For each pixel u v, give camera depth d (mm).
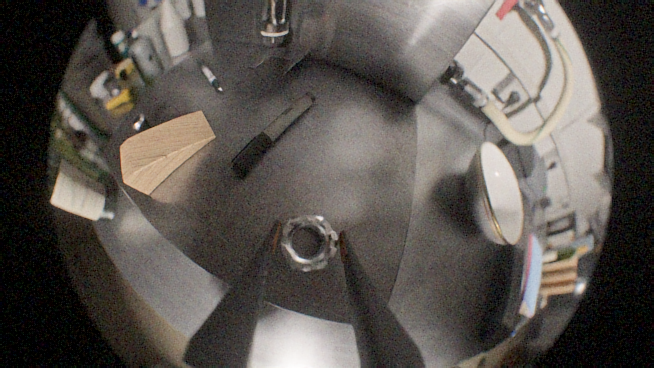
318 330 152
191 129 152
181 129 144
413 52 198
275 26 151
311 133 198
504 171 287
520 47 159
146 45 176
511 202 261
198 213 132
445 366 120
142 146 104
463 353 132
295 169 176
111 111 190
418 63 211
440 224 254
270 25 148
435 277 210
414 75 232
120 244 107
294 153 183
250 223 143
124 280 420
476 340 147
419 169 291
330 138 201
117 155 114
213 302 137
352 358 135
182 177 141
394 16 160
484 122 394
